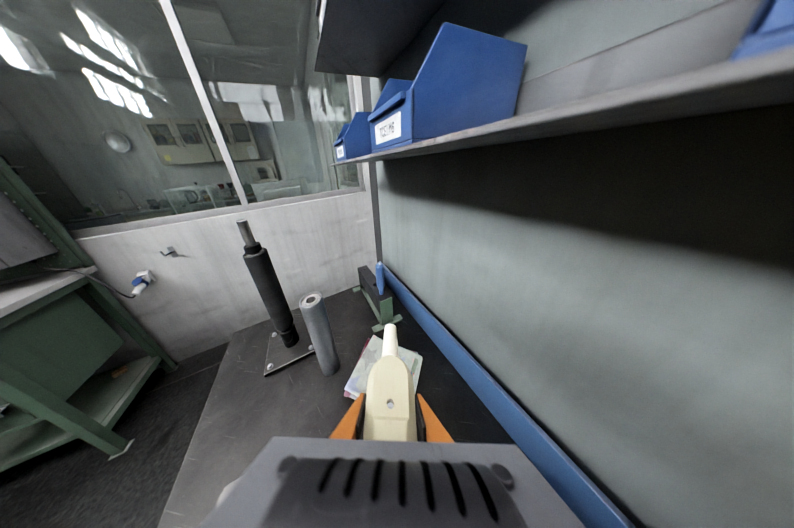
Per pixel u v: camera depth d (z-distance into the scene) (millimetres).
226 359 494
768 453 123
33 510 842
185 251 1260
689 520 163
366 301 649
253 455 317
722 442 139
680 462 160
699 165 123
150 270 1212
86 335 1004
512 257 260
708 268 129
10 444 922
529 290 248
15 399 736
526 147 214
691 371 145
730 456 137
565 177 188
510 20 200
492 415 333
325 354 394
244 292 1533
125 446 1012
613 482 209
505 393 299
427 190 400
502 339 308
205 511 268
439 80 151
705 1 110
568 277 205
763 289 114
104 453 1004
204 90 1077
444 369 414
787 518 122
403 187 489
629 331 171
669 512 173
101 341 1061
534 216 222
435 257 430
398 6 260
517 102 208
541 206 213
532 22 184
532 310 251
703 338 137
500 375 330
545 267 224
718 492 145
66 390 883
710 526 152
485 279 312
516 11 193
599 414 207
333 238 1728
